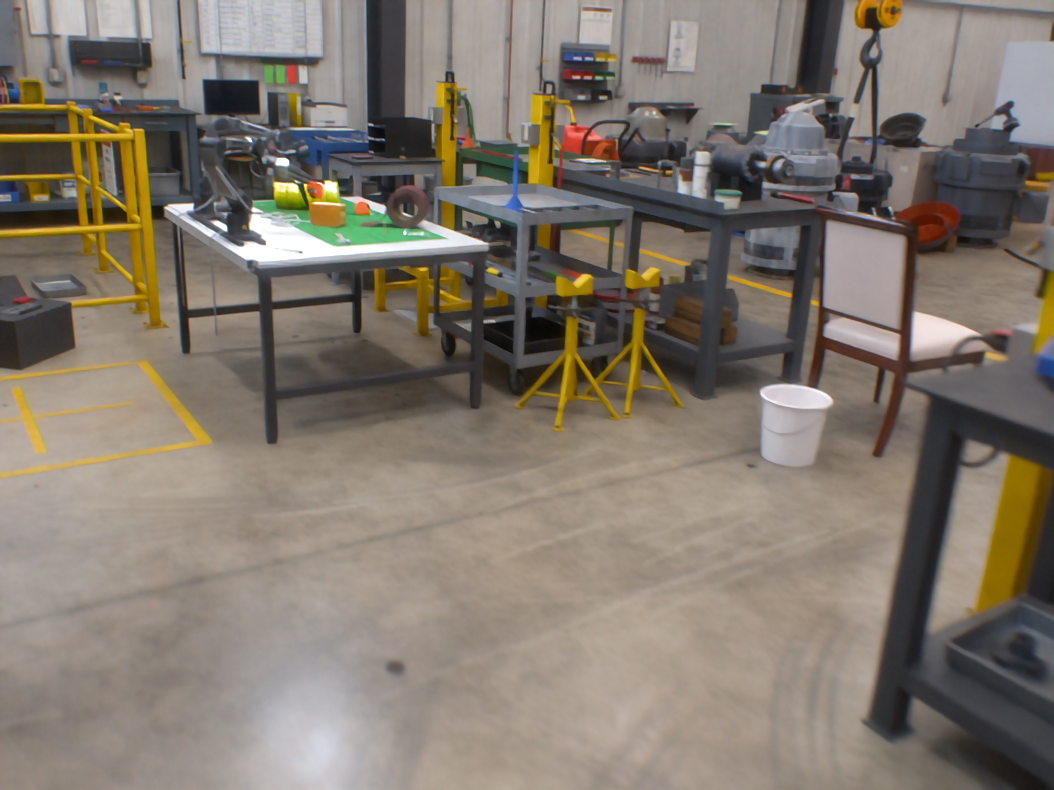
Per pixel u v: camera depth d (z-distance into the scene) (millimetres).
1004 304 6780
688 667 2611
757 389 4822
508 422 4259
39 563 2979
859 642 2757
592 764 2241
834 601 2960
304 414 4249
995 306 6712
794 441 3877
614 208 4474
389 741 2286
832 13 12229
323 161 6359
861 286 4010
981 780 2244
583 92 11058
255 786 2131
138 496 3435
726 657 2661
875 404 4683
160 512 3328
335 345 5226
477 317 4255
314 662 2563
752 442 4156
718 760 2271
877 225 3820
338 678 2503
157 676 2481
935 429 2137
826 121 10042
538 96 5183
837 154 7566
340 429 4103
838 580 3081
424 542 3204
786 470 3888
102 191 6186
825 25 12402
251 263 3704
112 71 8534
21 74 8182
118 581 2900
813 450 3920
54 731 2271
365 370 4851
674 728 2372
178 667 2519
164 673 2493
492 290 6549
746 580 3057
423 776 2181
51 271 6544
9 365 4650
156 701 2388
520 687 2499
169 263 6916
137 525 3233
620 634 2745
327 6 9333
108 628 2670
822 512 3540
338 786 2141
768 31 12281
